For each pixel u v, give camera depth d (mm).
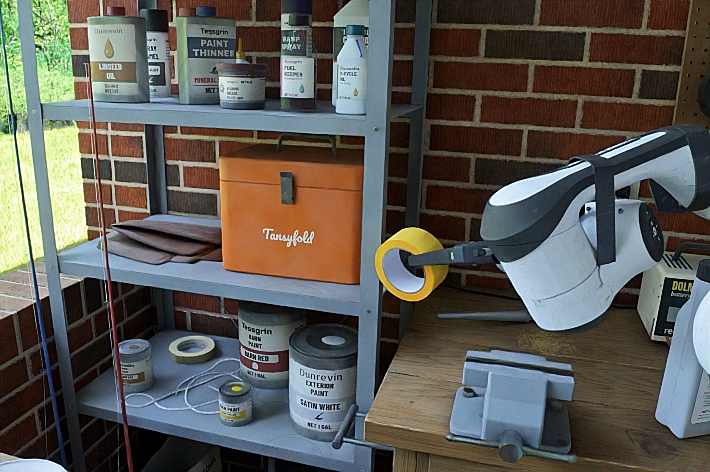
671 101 1203
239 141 1493
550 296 623
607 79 1223
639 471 781
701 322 491
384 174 982
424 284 939
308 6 1201
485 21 1258
